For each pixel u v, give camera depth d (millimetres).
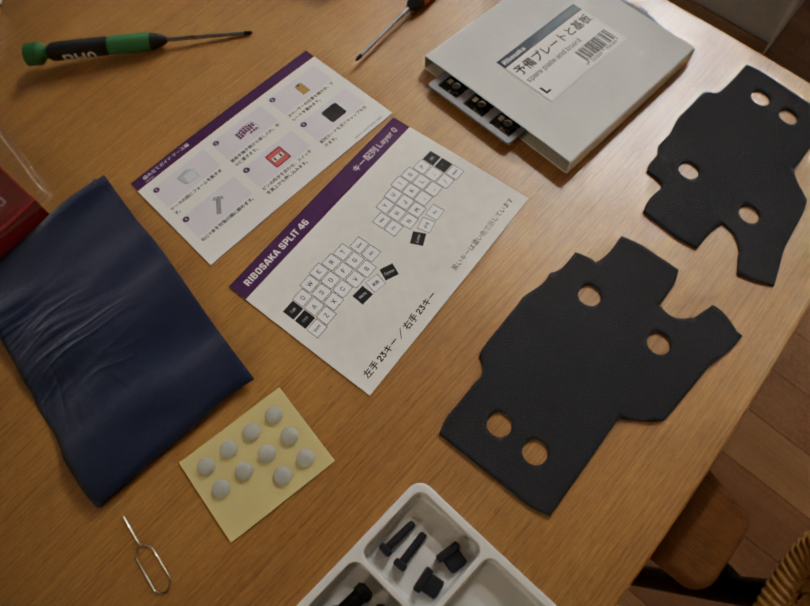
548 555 241
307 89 345
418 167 320
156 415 265
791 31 1337
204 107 343
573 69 333
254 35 366
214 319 288
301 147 328
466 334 282
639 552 240
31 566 242
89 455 256
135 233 305
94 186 316
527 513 248
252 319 288
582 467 254
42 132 340
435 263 297
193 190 318
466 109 330
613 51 339
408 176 318
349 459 260
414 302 288
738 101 334
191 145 331
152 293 287
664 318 281
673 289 288
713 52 352
